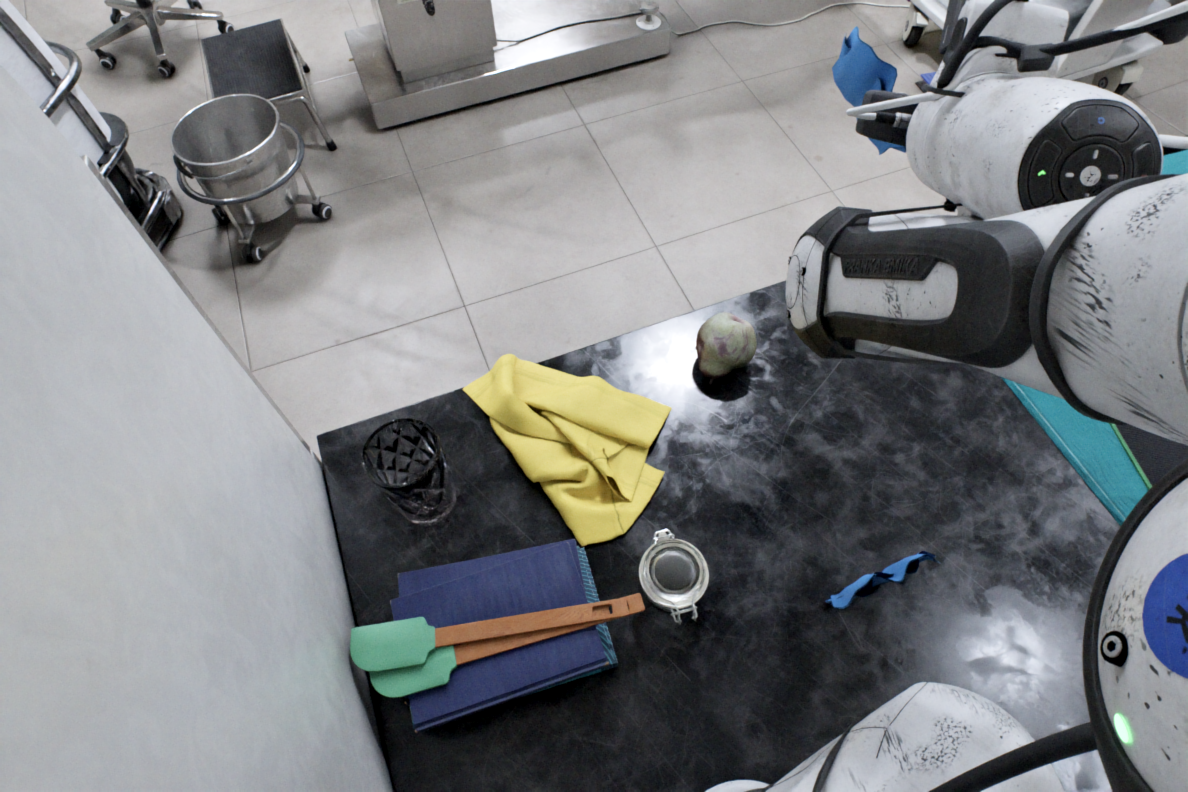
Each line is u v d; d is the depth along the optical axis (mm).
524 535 826
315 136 2471
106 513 359
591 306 2059
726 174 2323
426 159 2395
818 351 476
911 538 813
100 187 491
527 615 720
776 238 2175
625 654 756
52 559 303
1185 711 113
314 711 562
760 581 792
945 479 849
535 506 844
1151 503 142
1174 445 859
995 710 379
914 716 384
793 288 475
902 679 735
